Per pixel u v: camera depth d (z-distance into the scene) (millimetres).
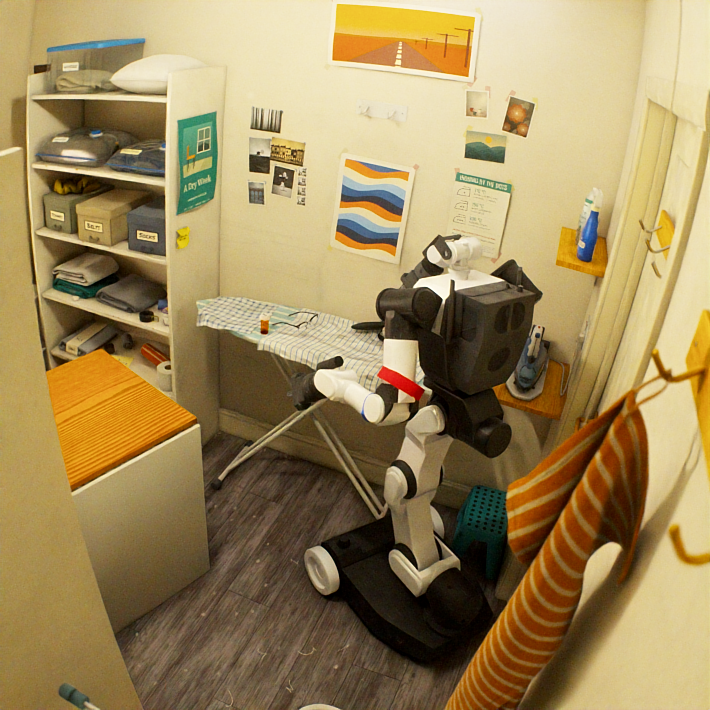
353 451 2946
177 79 2026
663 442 694
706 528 454
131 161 2271
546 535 711
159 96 2086
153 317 2624
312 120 2287
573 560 662
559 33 1808
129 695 1215
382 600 2165
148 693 1850
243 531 2613
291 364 2586
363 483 2730
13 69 2536
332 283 2584
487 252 2273
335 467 3020
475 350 1609
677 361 727
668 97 1035
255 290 2742
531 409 2061
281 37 2167
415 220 2328
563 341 2322
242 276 2734
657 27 1337
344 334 2452
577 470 661
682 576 471
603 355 1790
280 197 2489
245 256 2680
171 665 1975
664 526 582
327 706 1698
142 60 2090
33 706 847
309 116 2284
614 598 677
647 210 1539
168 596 2233
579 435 648
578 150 1980
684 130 1277
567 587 682
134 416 1983
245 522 2661
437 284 1681
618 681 520
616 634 604
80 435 1861
